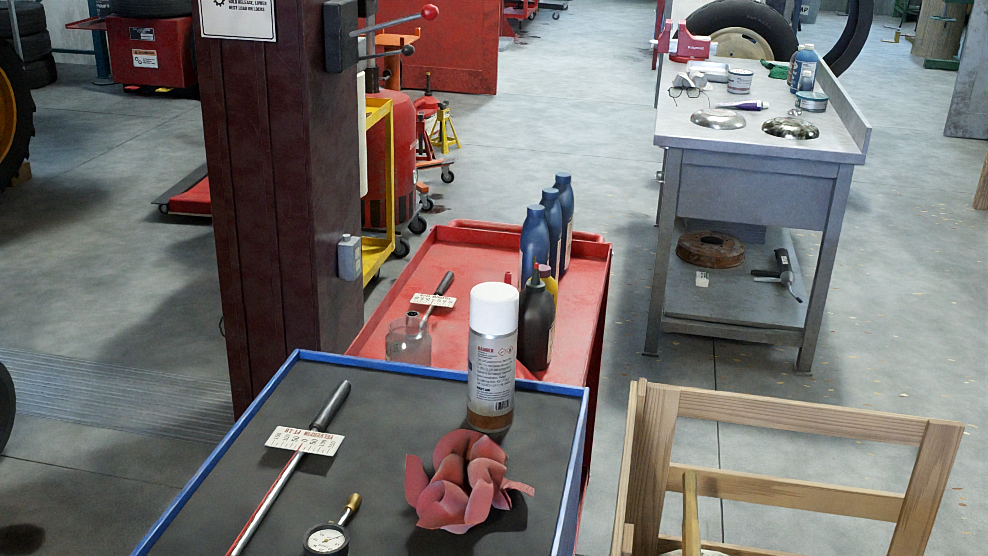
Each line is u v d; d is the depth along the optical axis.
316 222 2.401
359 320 2.876
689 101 3.447
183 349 3.326
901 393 3.220
